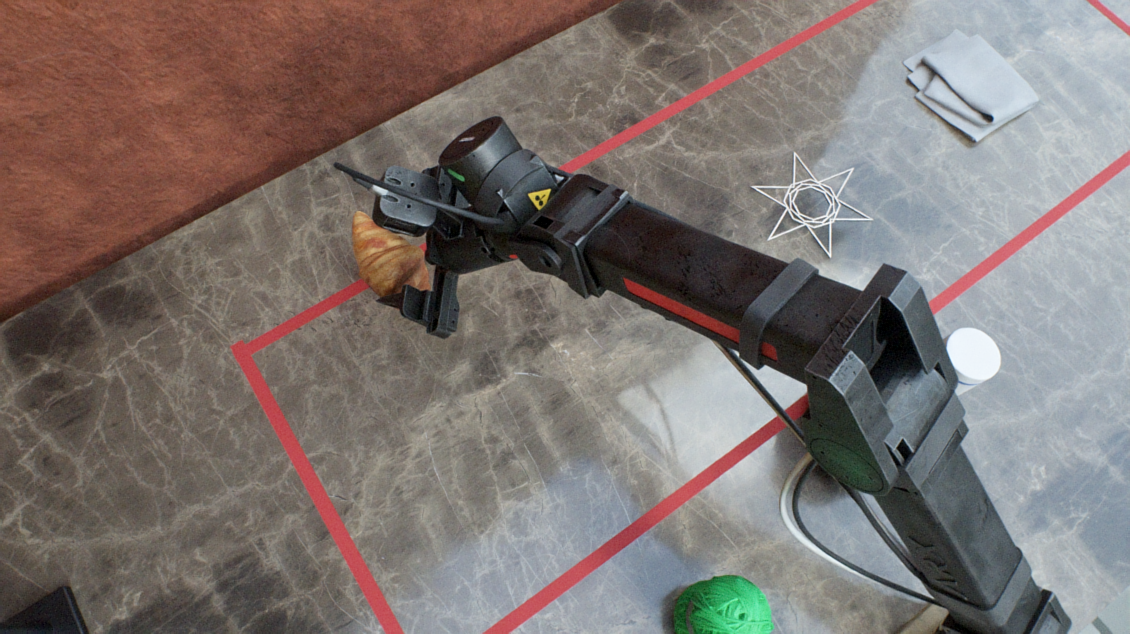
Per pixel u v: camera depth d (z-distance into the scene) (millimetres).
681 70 924
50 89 641
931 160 877
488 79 913
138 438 729
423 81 923
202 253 811
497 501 711
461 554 691
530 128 884
